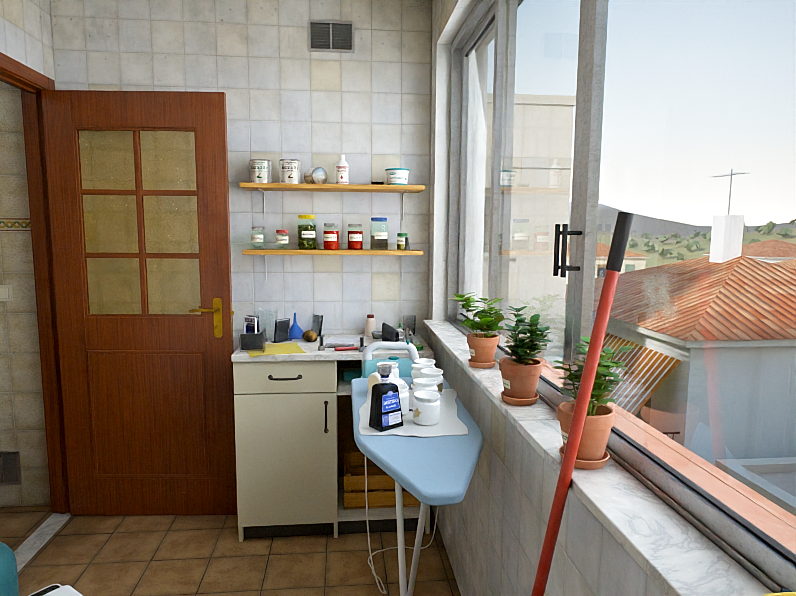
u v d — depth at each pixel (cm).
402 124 289.0
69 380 274.3
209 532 269.0
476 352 185.0
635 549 80.2
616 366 104.1
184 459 280.0
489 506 179.2
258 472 255.3
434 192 280.3
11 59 232.3
